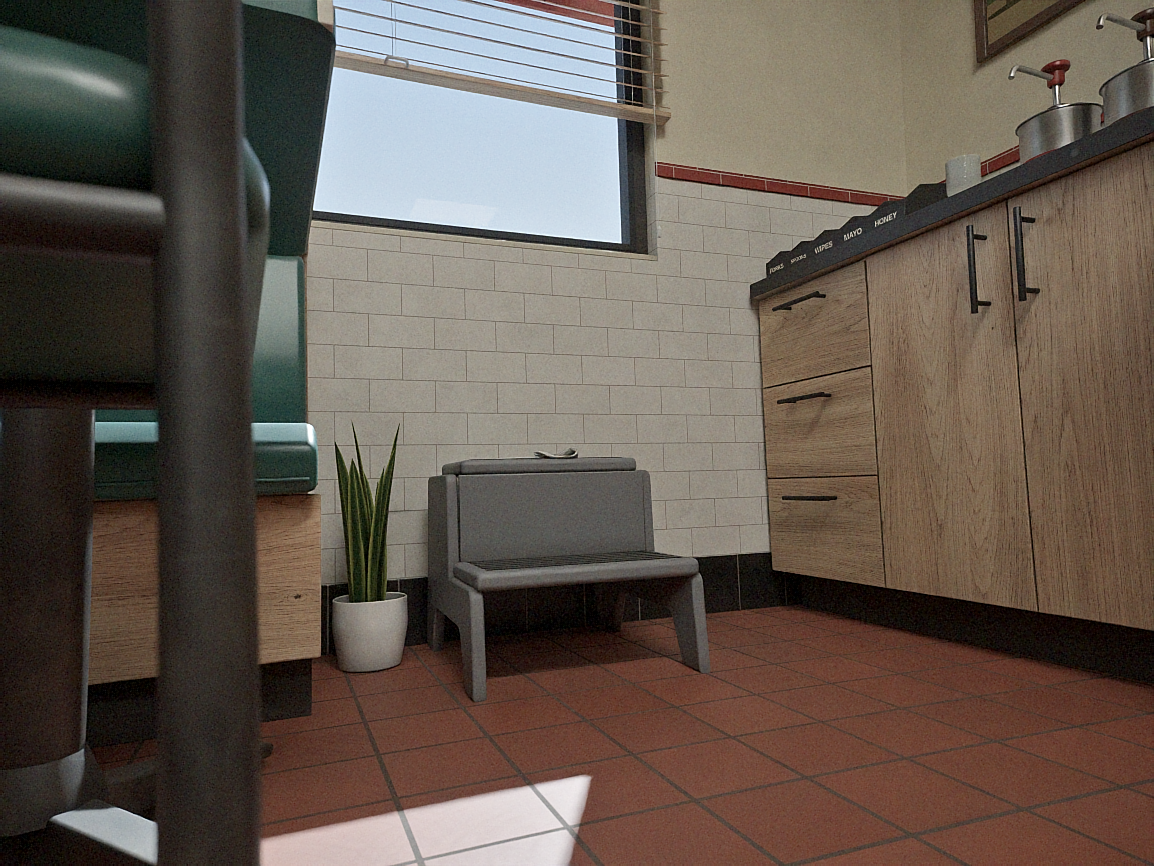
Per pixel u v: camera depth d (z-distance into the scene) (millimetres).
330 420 1650
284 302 1512
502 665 1459
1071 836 736
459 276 1786
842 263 1769
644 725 1077
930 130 2271
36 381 506
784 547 1974
